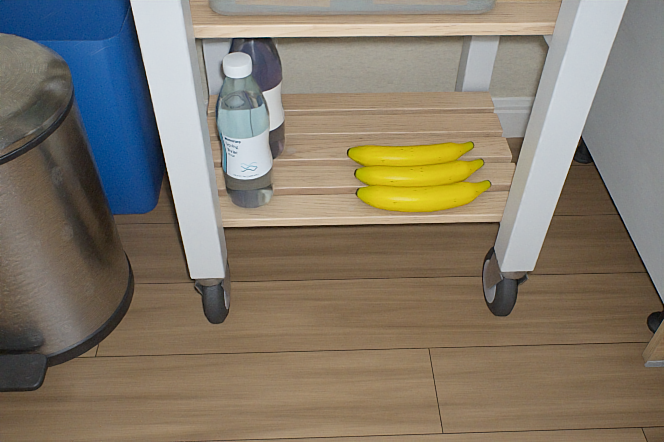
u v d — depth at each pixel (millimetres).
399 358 908
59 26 1046
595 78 652
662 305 978
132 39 926
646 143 889
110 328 923
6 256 741
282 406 855
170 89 641
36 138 686
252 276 1007
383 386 877
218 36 655
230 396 864
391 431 832
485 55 1008
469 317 958
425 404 859
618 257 1044
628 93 936
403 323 949
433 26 657
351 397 865
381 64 1147
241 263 1025
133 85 935
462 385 880
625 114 946
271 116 864
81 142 772
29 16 1033
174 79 634
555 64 657
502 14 670
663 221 850
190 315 954
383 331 939
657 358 893
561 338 935
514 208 796
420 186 842
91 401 856
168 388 871
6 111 669
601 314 965
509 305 903
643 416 851
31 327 829
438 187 838
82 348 896
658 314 954
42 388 868
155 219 1090
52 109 698
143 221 1086
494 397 868
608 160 1002
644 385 883
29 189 708
